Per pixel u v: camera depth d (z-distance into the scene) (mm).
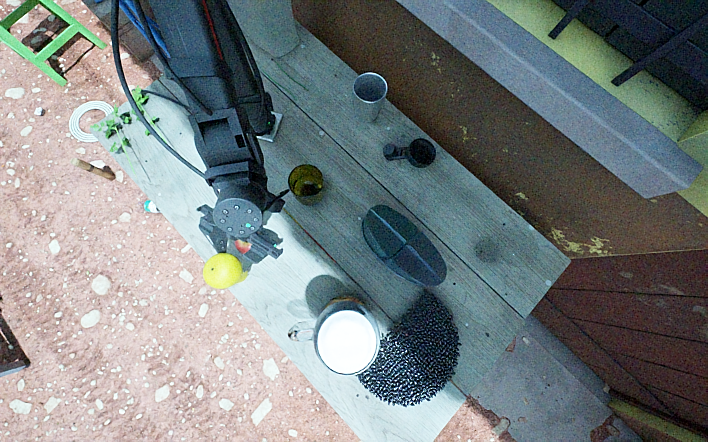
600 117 370
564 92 378
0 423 1134
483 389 1197
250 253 439
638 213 465
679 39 306
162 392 1166
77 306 1239
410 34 553
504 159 607
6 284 1259
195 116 313
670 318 669
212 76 302
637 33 336
